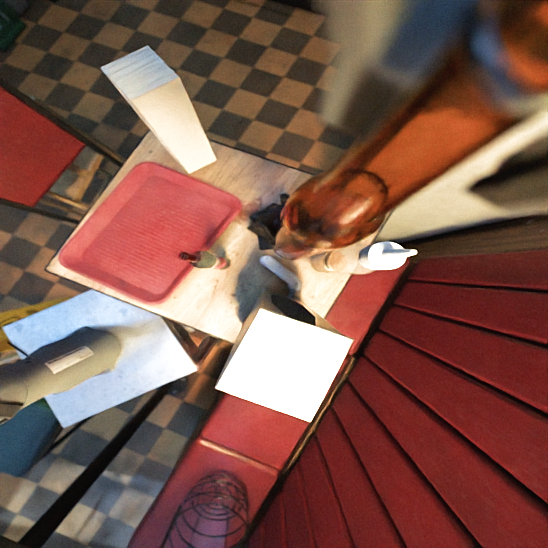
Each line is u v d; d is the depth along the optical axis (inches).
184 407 40.03
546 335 10.82
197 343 41.12
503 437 10.06
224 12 48.09
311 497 17.50
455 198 18.96
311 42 46.93
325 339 5.82
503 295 13.69
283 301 12.22
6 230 44.09
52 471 39.34
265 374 5.76
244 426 22.57
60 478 39.24
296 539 16.45
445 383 13.65
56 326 15.06
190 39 47.59
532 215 18.02
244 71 46.56
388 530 11.84
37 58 47.87
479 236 21.73
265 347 5.83
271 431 22.47
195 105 46.00
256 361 5.80
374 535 12.24
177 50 47.38
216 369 40.59
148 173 13.22
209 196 13.10
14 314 32.66
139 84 7.67
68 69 47.45
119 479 39.03
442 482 11.02
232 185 13.28
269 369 5.78
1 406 8.33
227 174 13.36
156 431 39.71
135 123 45.86
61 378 10.84
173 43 47.57
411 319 19.27
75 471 39.31
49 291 42.67
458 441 11.46
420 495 11.48
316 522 15.83
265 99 45.82
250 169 13.36
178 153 11.29
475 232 22.52
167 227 12.99
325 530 14.89
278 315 5.91
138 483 38.90
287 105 45.58
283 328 5.87
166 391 36.58
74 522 38.48
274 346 5.83
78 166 21.94
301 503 18.02
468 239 22.82
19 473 22.33
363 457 15.58
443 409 12.90
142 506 38.52
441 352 15.07
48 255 43.40
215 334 12.42
